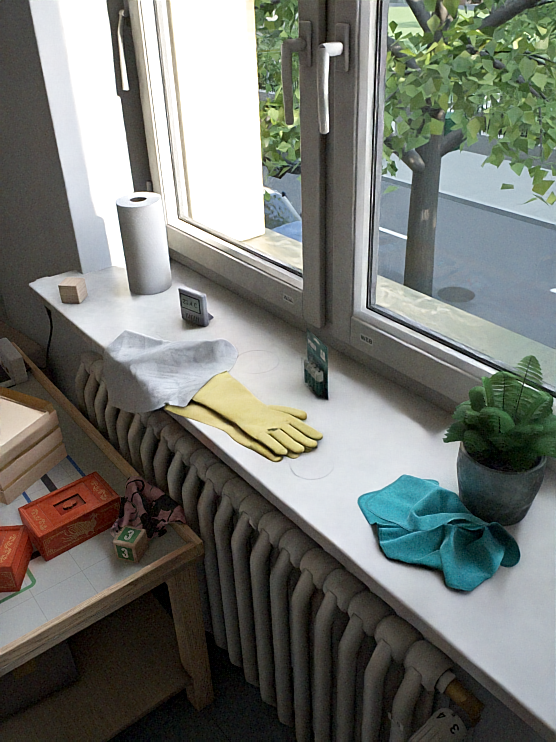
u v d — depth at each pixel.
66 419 1.796
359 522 1.009
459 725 0.892
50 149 1.711
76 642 1.653
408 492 1.048
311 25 1.142
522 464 0.894
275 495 1.070
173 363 1.397
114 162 1.775
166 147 1.728
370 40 1.083
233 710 1.633
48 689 1.526
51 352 2.396
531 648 0.818
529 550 0.951
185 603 1.435
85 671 1.584
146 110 1.696
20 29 1.594
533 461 0.892
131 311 1.636
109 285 1.770
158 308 1.645
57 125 1.646
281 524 1.210
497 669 0.796
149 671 1.579
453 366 1.167
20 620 1.251
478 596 0.887
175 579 1.386
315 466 1.122
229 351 1.432
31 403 1.618
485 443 0.911
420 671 0.967
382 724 1.141
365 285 1.312
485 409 0.906
